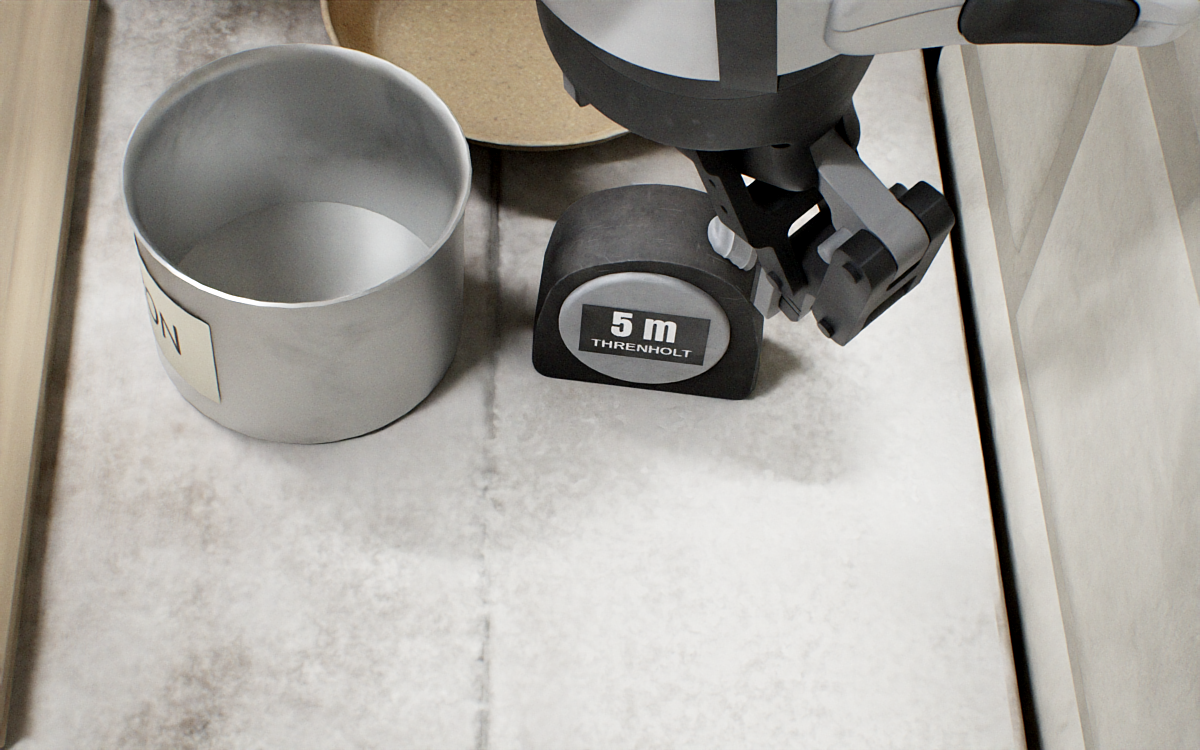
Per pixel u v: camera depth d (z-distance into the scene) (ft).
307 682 1.944
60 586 1.986
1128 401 1.798
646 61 1.201
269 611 1.985
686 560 2.047
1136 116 1.798
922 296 2.269
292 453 2.093
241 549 2.024
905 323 2.242
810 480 2.113
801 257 1.610
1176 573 1.666
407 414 2.131
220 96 2.097
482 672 1.959
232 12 2.454
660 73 1.267
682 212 2.023
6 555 1.964
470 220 2.290
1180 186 1.700
